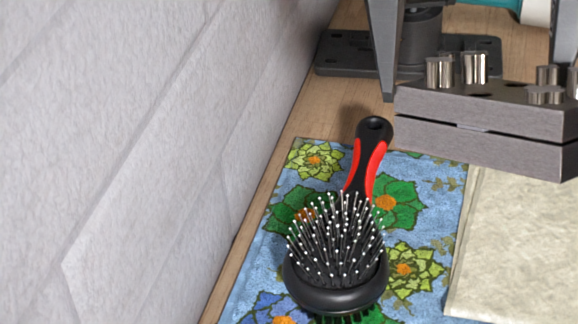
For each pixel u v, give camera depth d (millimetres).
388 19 436
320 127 817
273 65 761
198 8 561
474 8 963
